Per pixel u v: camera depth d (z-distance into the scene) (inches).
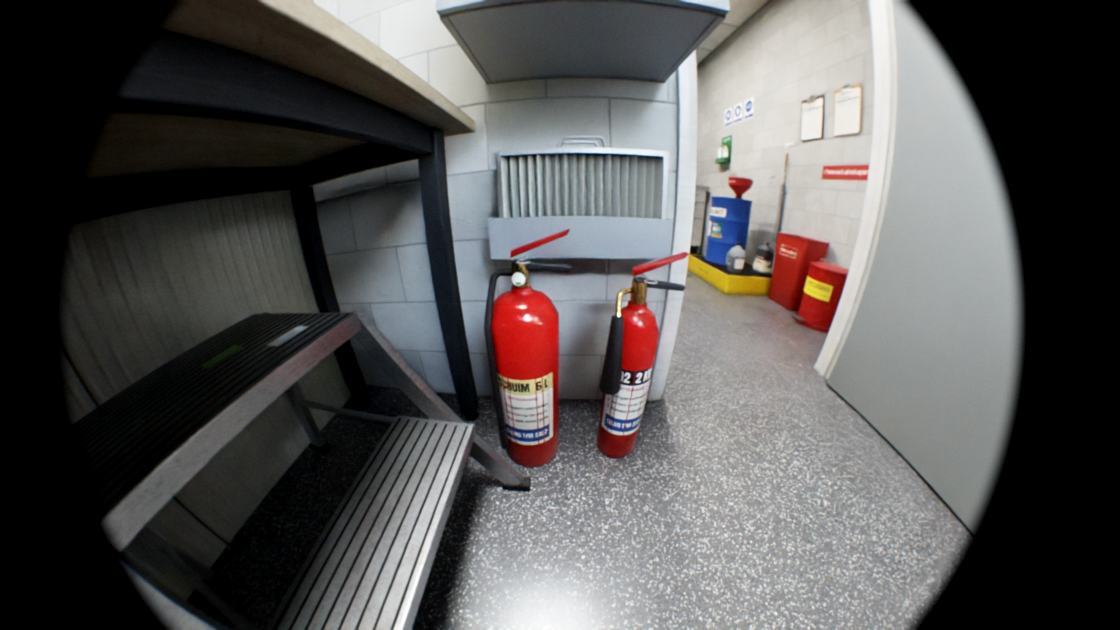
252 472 18.10
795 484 19.42
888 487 14.65
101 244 5.86
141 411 5.73
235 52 3.94
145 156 5.77
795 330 49.76
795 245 55.07
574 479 24.76
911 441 15.81
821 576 11.07
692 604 12.74
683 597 13.37
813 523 15.25
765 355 41.94
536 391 21.96
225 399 7.72
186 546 9.14
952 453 10.32
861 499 15.09
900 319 19.25
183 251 12.57
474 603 14.15
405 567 10.00
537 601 14.44
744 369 38.89
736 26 61.55
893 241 19.52
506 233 23.29
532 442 24.44
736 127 84.17
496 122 22.95
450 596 14.46
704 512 19.53
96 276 5.76
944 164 10.58
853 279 27.92
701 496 21.10
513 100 21.91
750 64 64.44
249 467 17.90
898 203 17.82
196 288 14.10
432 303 31.80
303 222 23.20
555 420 25.17
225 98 4.31
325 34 5.35
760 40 54.96
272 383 9.87
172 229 11.31
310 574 8.45
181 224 12.04
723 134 94.50
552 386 22.86
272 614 9.65
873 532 11.86
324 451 25.52
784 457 22.72
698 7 8.96
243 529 14.90
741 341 47.24
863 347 25.17
